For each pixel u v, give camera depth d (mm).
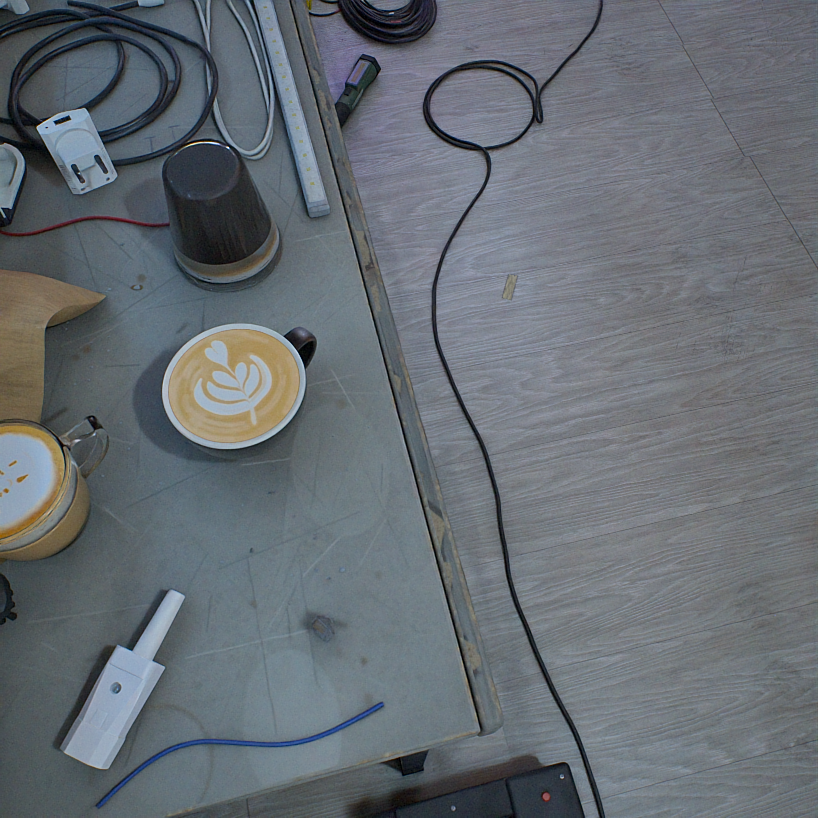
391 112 1826
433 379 1492
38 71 724
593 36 1952
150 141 684
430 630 490
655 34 1956
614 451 1423
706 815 1152
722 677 1241
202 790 448
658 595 1301
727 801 1160
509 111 1829
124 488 533
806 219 1680
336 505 528
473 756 1186
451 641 487
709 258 1631
